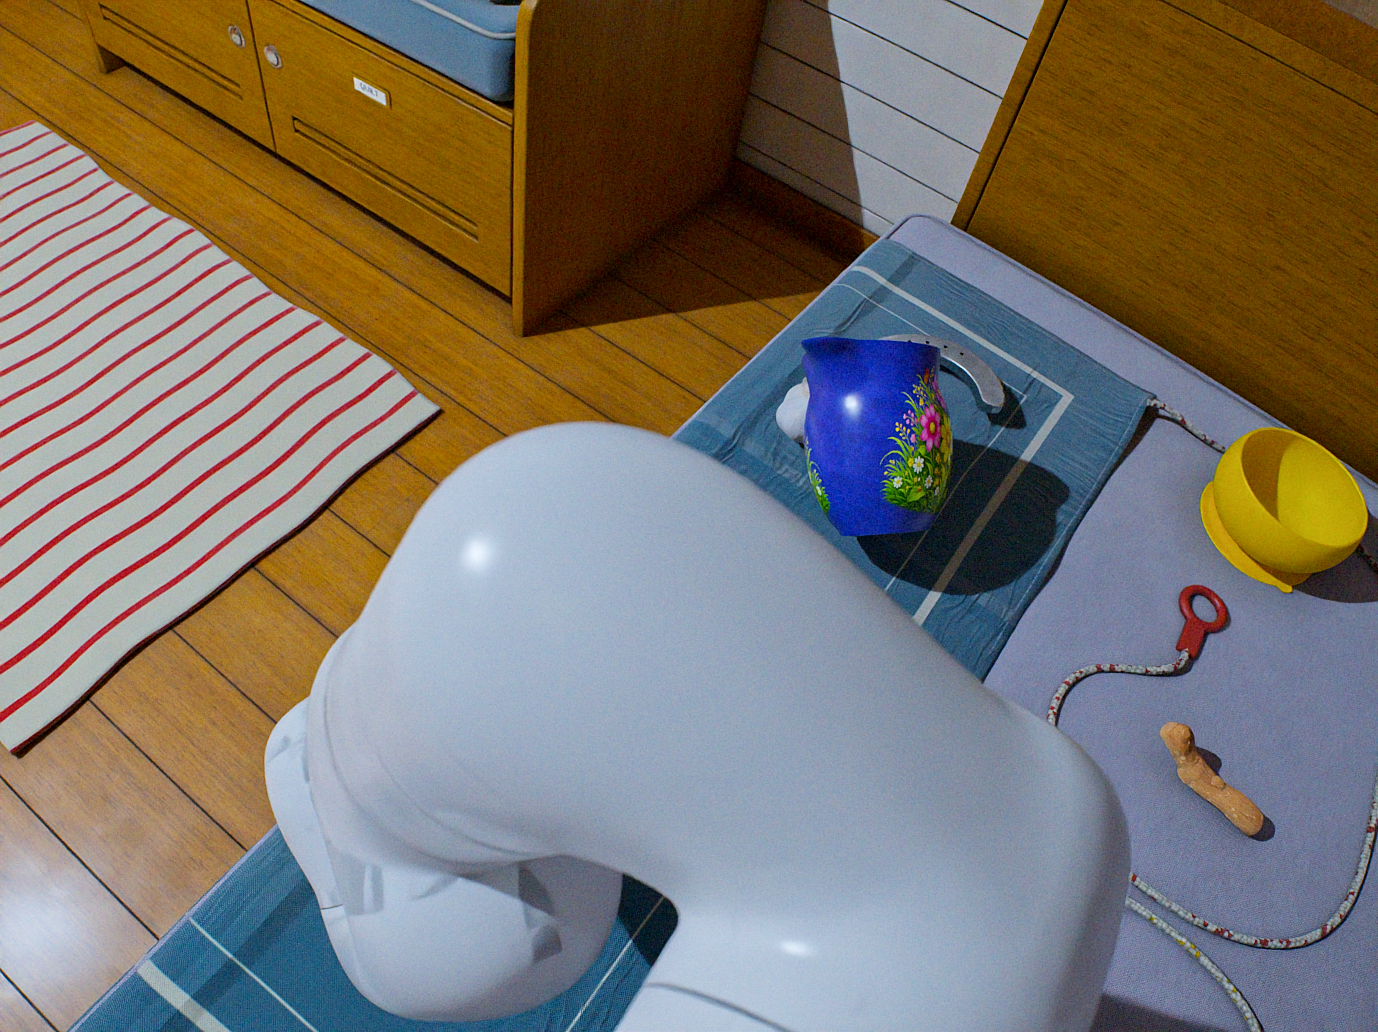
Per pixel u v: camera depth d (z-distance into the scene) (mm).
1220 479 735
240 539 1121
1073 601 694
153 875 904
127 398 1209
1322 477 763
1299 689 683
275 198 1480
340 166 1368
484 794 159
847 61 1386
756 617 154
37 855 892
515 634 148
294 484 1179
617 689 146
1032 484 752
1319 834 616
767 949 155
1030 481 754
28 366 1214
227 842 935
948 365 794
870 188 1514
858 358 607
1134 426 798
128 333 1273
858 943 150
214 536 1120
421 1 1046
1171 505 768
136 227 1389
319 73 1251
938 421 616
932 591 679
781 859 151
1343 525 743
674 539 155
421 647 153
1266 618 717
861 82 1397
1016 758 170
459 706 151
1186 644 682
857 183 1522
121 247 1363
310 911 495
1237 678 679
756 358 787
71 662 1000
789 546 166
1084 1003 160
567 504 155
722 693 148
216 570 1092
